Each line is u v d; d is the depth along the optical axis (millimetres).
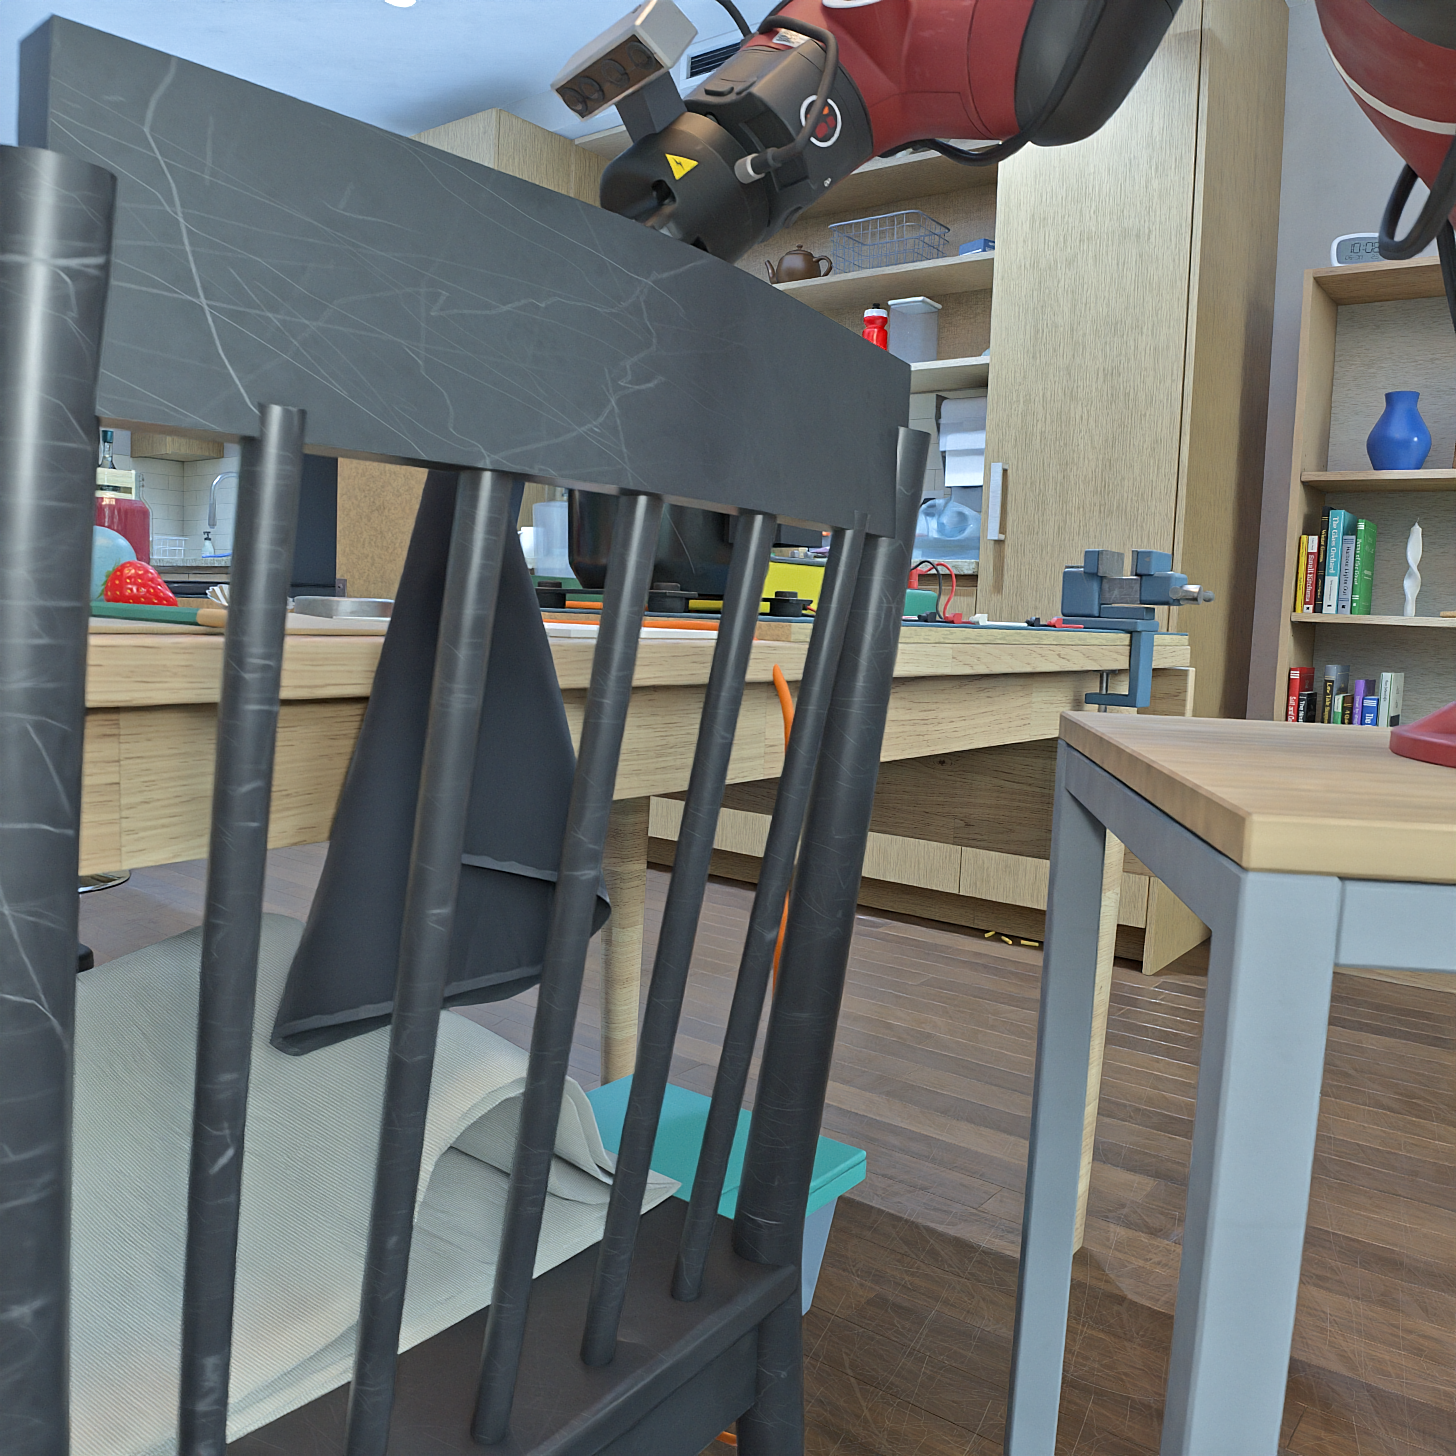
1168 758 460
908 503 527
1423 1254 1485
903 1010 2395
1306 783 398
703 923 3010
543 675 567
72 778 249
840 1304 1350
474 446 310
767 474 417
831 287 3567
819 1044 566
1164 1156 1761
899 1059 2126
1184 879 396
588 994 2420
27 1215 257
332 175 273
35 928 247
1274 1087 331
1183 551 2606
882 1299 1362
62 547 236
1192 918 2912
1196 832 379
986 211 3489
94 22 3570
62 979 256
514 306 315
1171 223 2567
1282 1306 336
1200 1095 356
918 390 3641
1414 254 454
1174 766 434
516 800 550
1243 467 2923
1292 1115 331
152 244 244
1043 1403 709
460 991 538
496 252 309
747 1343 577
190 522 6285
